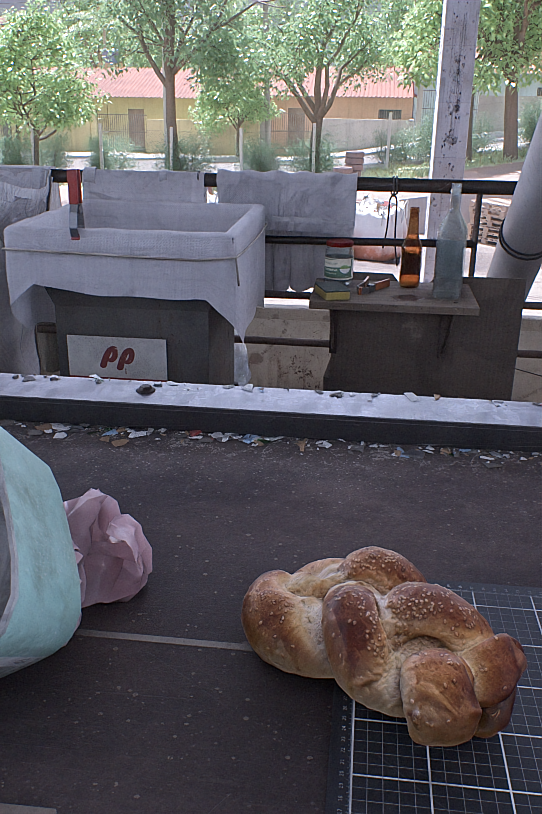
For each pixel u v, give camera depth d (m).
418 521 0.836
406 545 0.791
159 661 0.625
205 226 2.371
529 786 0.513
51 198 2.582
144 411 1.044
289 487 0.904
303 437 1.029
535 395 5.452
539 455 0.988
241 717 0.570
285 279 2.577
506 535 0.812
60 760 0.532
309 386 5.628
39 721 0.564
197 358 2.058
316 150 31.658
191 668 0.618
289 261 2.571
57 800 0.502
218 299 1.911
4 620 0.493
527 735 0.554
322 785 0.515
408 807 0.497
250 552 0.775
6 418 1.072
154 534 0.804
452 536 0.808
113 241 1.891
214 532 0.809
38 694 0.589
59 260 1.922
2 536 0.638
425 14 26.906
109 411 1.050
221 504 0.864
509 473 0.945
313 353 5.539
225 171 2.434
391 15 38.855
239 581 0.729
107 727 0.560
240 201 2.448
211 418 1.036
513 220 2.283
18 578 0.507
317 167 32.021
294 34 30.169
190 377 2.079
